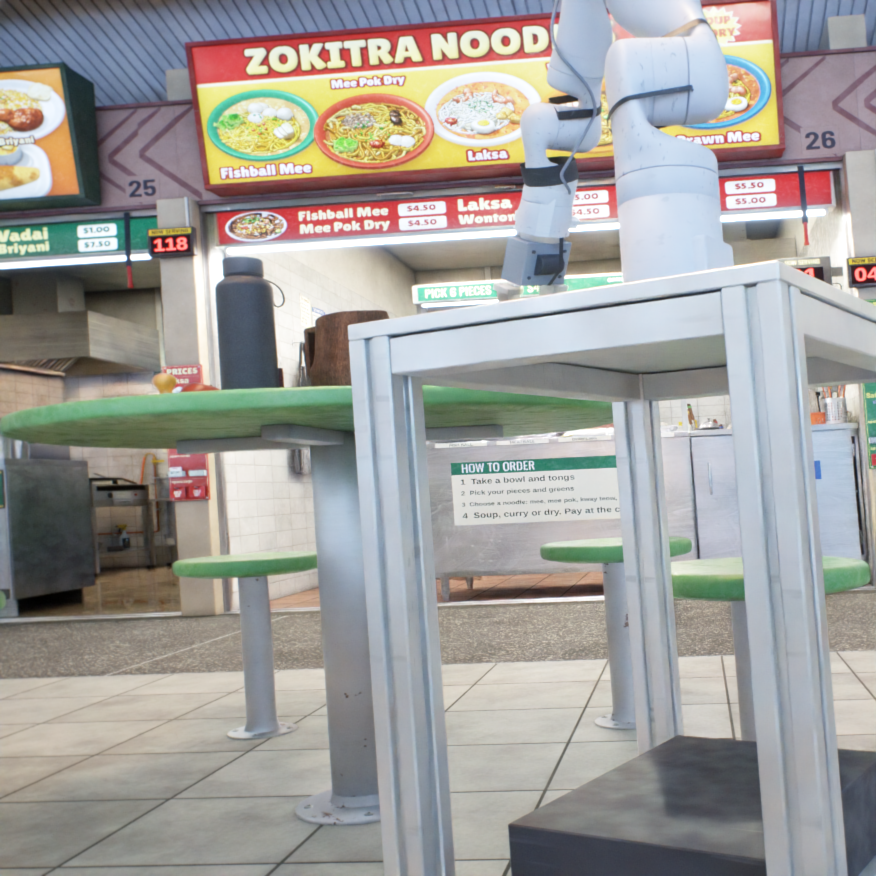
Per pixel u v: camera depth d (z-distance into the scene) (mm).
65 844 1479
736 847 773
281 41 4260
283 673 2853
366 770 1570
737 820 834
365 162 4306
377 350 821
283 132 4312
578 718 2132
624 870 800
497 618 3857
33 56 4798
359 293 6688
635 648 1188
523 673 2682
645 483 1180
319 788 1705
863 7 4610
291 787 1719
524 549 4514
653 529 1178
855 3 4584
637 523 1194
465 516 4537
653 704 1185
